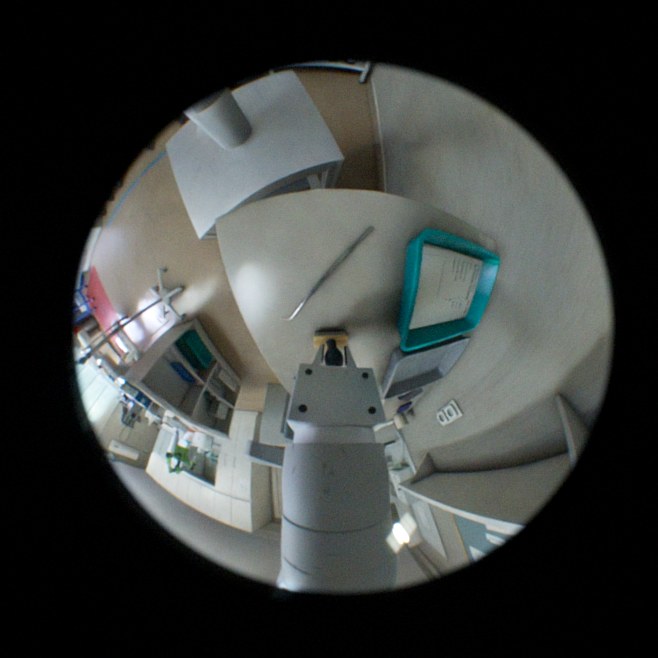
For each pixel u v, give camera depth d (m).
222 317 0.834
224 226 0.090
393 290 0.189
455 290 0.197
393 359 0.261
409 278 0.156
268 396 1.275
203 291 0.665
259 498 0.675
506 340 0.179
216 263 0.598
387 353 0.272
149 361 0.263
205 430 0.481
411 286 0.154
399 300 0.201
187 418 0.379
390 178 0.413
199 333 0.735
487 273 0.168
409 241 0.141
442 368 0.363
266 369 1.268
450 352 0.328
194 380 0.599
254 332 0.185
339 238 0.135
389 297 0.195
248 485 0.729
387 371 0.297
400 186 0.386
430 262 0.159
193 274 0.562
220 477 0.651
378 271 0.168
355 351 0.249
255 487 0.784
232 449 1.144
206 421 0.657
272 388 1.385
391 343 0.256
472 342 0.300
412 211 0.120
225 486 0.563
